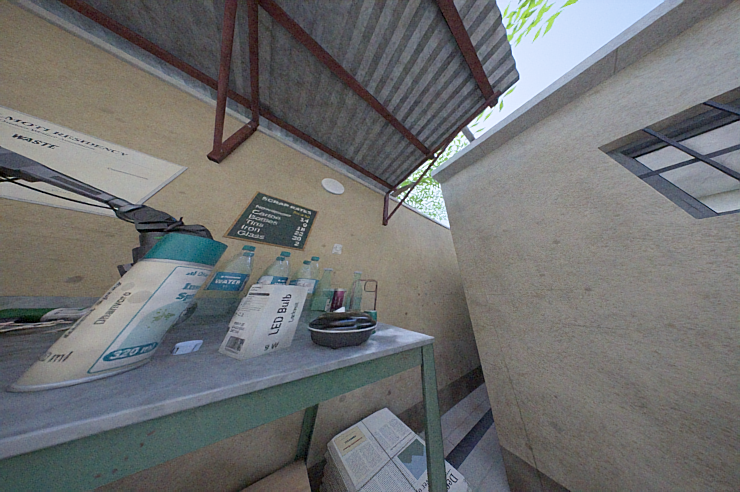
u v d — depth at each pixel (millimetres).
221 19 592
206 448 420
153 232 342
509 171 1006
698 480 364
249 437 469
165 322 170
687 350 422
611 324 525
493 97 791
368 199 1293
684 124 592
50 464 85
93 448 93
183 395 116
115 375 139
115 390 119
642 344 472
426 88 793
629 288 522
